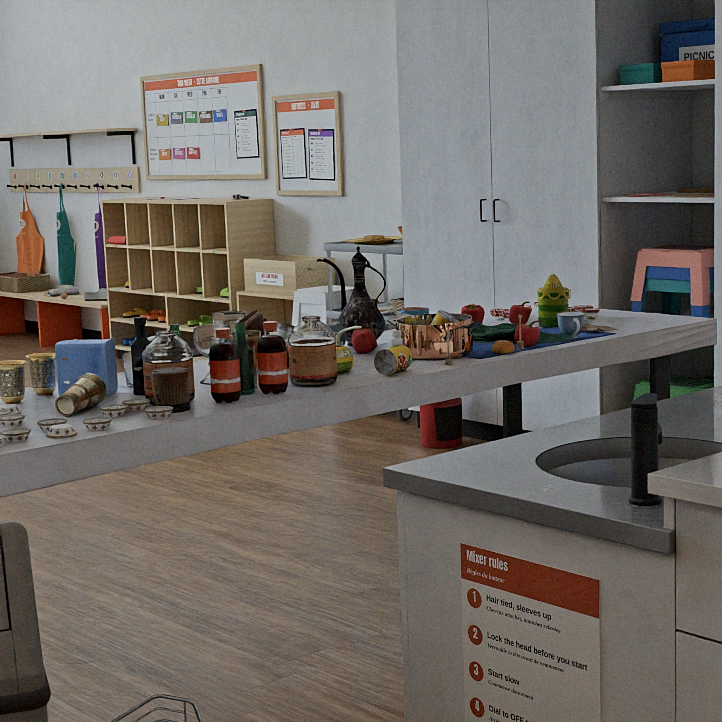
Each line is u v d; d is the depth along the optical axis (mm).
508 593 2303
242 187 8889
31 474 3256
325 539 5124
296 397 3775
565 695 2236
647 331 4746
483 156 6361
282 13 8360
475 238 6467
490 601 2338
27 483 3250
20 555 2243
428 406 6524
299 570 4766
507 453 2559
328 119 8152
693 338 4913
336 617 4283
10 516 5618
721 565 1976
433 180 6625
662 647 2076
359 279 4639
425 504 2431
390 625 4194
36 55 10637
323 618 4278
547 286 4931
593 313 5061
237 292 8465
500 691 2348
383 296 8011
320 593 4516
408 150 6727
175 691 3750
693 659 2035
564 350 4467
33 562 4977
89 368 3889
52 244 10836
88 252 10440
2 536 2253
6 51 10983
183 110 9247
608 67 5865
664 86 5605
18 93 10927
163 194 9579
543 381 6266
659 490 2010
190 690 3753
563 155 6007
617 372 6096
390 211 7872
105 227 9540
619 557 2116
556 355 4443
